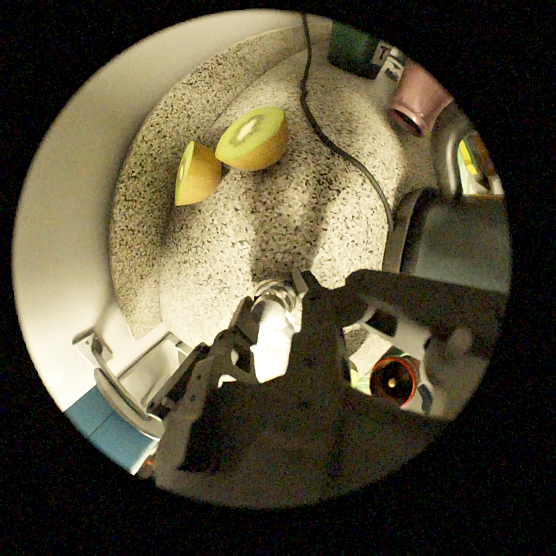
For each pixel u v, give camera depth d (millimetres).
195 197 74
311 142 74
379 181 67
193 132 72
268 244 101
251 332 71
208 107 58
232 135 58
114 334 74
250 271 109
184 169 60
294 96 58
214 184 77
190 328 147
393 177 61
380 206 73
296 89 52
